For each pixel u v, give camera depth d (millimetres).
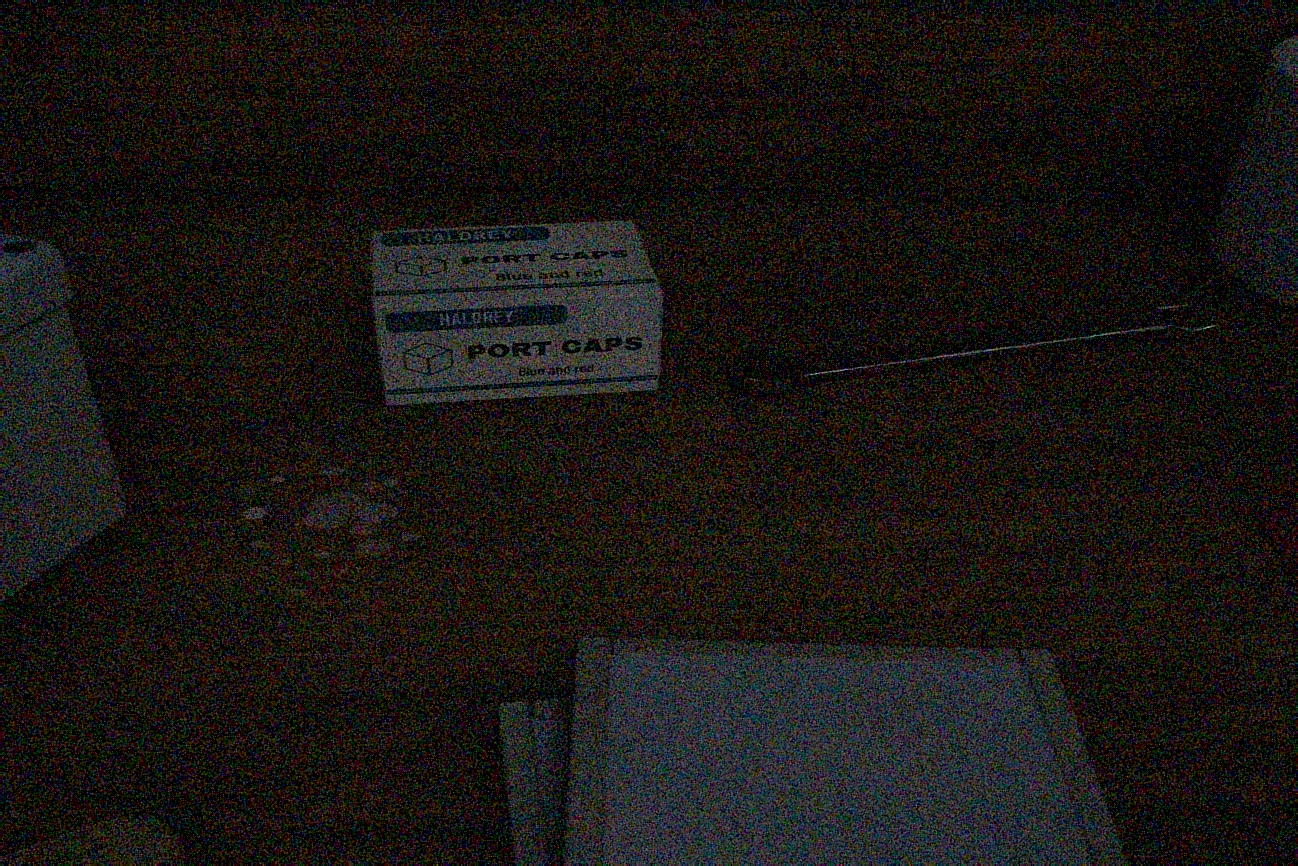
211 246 637
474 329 505
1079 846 327
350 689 393
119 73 647
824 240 658
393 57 650
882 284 620
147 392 527
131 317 577
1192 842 354
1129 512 476
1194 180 718
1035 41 662
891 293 613
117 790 360
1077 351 572
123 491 455
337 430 508
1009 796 339
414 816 355
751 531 461
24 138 667
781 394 534
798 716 359
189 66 647
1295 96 574
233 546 448
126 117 662
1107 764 376
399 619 419
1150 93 683
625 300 506
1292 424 527
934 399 537
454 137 679
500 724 370
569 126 678
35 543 422
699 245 650
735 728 355
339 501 470
